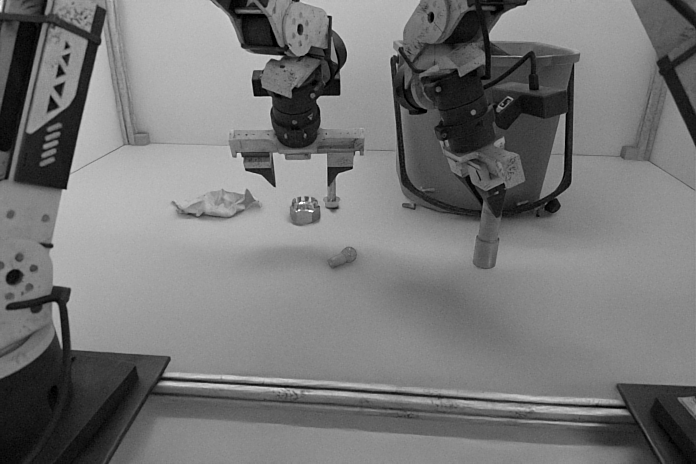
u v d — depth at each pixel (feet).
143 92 4.018
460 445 1.331
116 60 3.824
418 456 1.298
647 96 3.685
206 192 3.109
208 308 1.918
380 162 3.746
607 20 3.504
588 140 3.891
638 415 1.311
